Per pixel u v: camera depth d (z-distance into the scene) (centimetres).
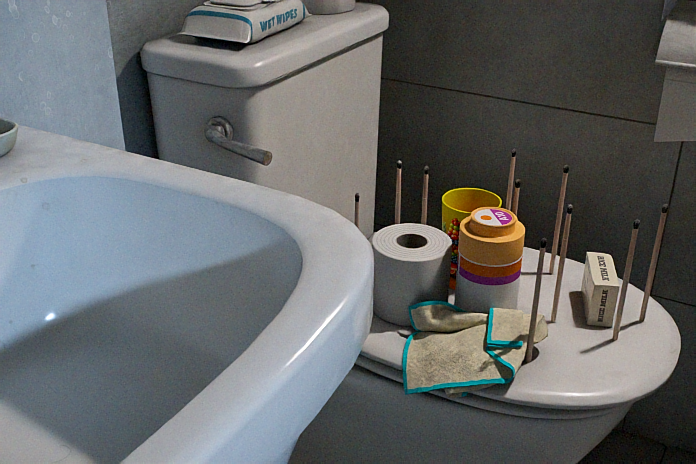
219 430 34.0
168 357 58.3
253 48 97.8
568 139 134.5
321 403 41.7
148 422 53.8
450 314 99.8
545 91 133.2
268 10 100.5
